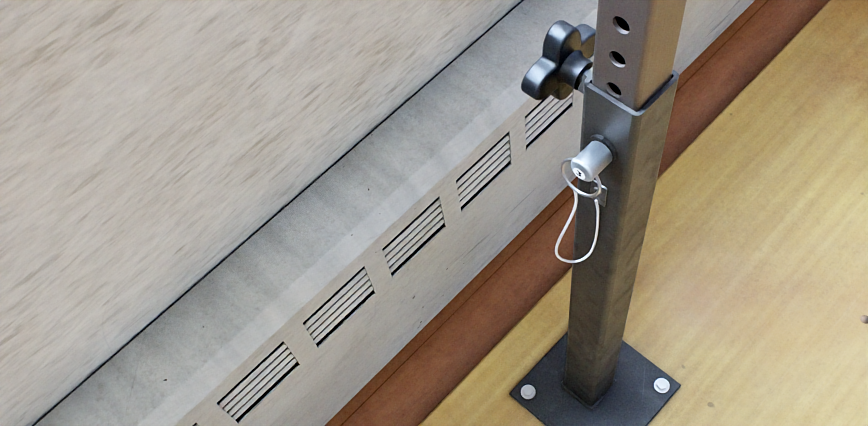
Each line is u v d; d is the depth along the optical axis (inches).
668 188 40.41
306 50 25.99
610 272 24.42
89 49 20.21
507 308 39.80
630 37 16.40
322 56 26.71
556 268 40.57
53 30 19.21
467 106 31.21
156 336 27.83
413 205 30.10
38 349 25.04
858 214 38.70
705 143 41.45
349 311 31.37
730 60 45.66
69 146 21.47
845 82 42.38
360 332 33.12
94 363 27.36
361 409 38.09
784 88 42.58
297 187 29.93
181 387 26.89
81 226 23.40
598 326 28.06
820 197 39.33
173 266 27.41
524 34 32.65
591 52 20.30
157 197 24.96
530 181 36.88
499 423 35.61
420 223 31.64
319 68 26.95
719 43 46.31
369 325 33.36
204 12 22.14
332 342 31.81
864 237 38.10
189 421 27.45
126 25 20.59
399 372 38.78
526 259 40.98
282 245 29.07
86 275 24.69
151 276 26.89
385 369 38.92
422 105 31.45
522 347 37.19
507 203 36.43
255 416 30.72
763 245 38.42
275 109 26.55
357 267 29.74
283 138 27.71
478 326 39.50
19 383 25.30
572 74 19.46
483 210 34.97
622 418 34.95
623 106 18.10
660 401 35.13
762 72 43.22
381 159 30.43
